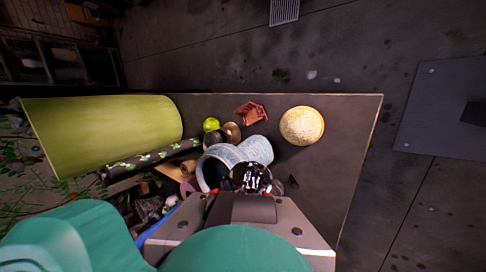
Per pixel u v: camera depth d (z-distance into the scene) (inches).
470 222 33.44
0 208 29.33
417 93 32.30
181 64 72.79
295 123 14.13
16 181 30.22
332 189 15.50
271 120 17.24
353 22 35.17
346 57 37.61
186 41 66.77
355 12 34.54
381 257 45.86
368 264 48.66
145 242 2.93
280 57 46.39
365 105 12.16
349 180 14.36
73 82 101.25
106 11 86.45
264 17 45.82
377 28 33.29
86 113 17.62
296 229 3.44
